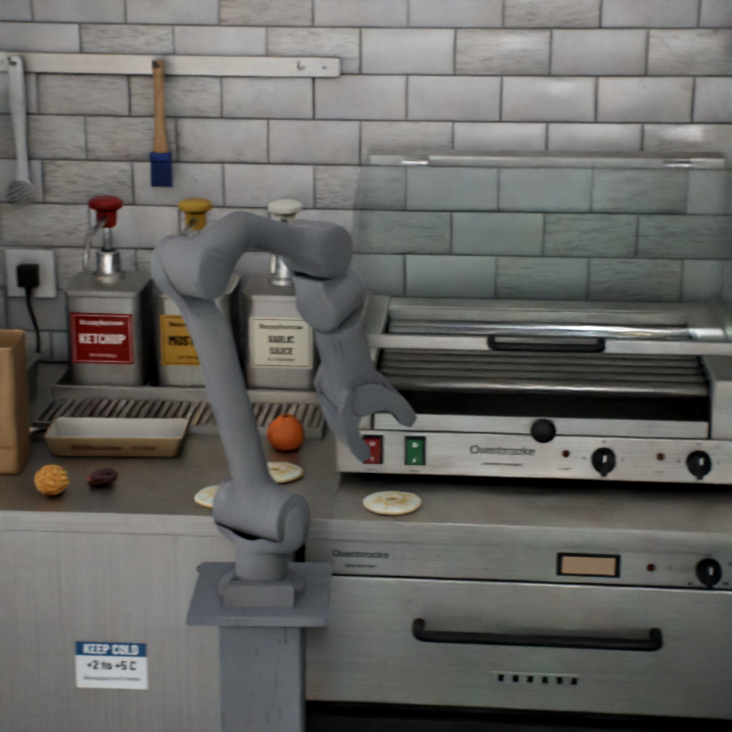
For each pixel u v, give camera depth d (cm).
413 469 247.4
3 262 302.6
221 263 195.2
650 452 243.8
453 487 247.4
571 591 237.3
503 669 241.5
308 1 285.6
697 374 249.4
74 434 266.8
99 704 248.2
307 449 262.9
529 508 239.7
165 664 245.6
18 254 301.1
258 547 213.0
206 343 200.2
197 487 247.4
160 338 281.3
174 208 297.6
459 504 241.1
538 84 286.2
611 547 233.4
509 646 240.4
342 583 239.8
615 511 238.8
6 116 295.3
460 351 262.1
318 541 238.3
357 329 219.7
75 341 282.2
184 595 242.3
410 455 245.9
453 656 241.6
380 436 246.2
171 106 292.3
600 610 237.7
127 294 279.0
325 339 219.6
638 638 238.5
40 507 240.2
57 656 246.6
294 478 249.6
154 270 196.5
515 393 247.4
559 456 245.0
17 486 248.0
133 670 246.2
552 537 233.7
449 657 241.6
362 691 244.2
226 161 294.5
